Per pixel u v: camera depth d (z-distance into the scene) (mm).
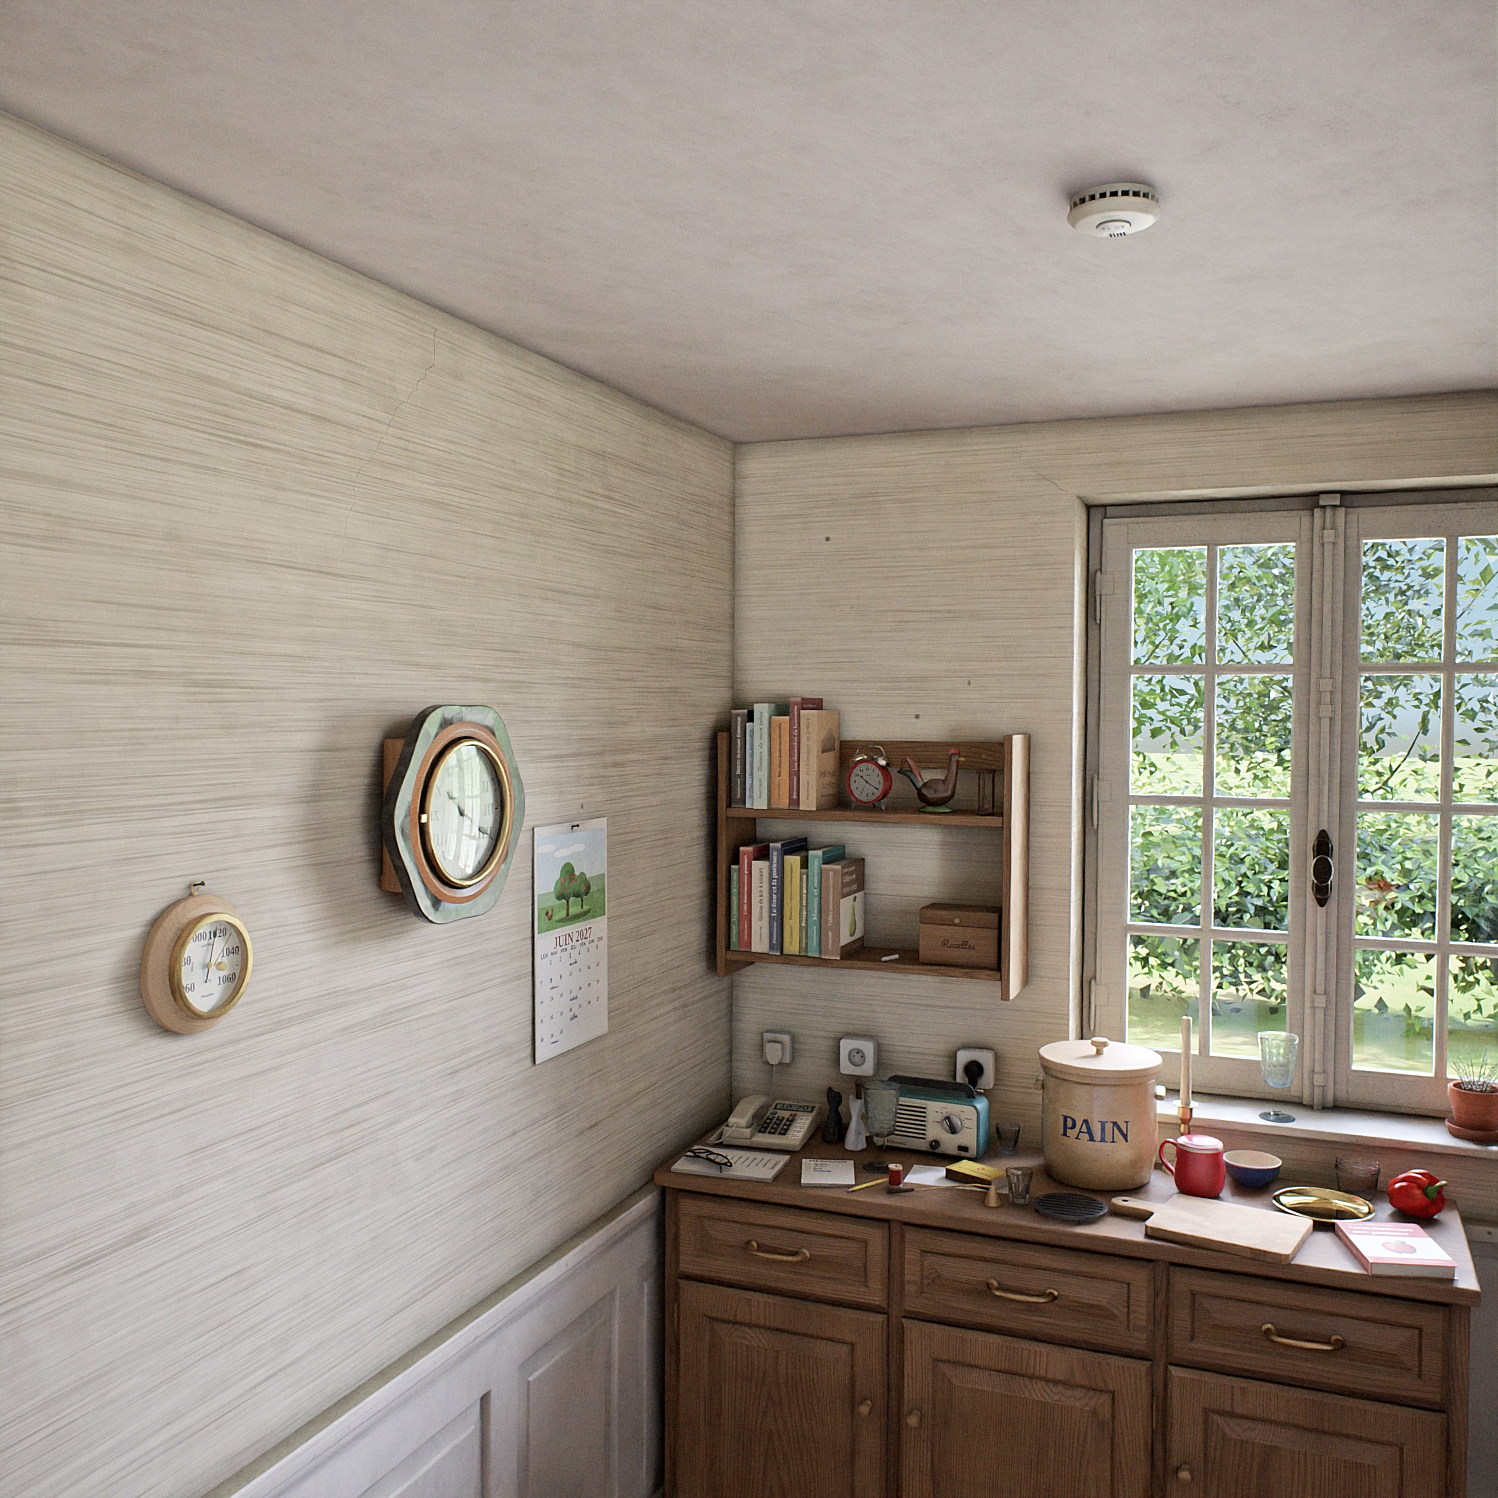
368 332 2026
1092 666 3155
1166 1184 2790
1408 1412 2348
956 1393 2642
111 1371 1626
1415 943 2916
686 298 2118
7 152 1470
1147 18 1254
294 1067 1907
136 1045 1651
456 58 1338
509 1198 2424
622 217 1770
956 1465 2646
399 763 2001
